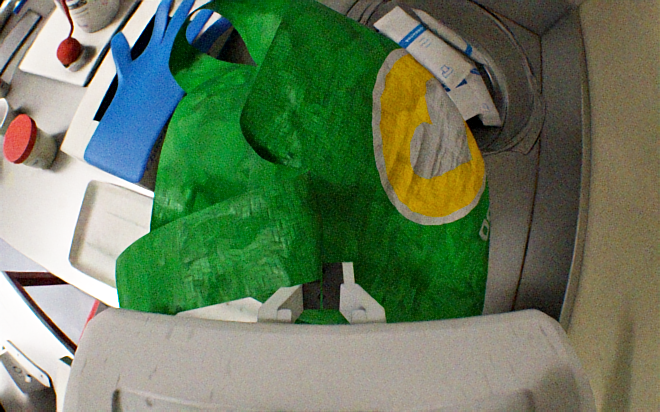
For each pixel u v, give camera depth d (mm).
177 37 299
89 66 373
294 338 118
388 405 96
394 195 256
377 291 271
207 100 272
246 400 95
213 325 120
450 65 378
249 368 105
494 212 422
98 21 363
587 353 265
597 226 315
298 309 159
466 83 394
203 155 263
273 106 201
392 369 108
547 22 450
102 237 354
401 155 249
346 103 221
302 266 154
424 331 121
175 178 298
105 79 317
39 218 344
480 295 324
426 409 96
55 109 369
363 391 100
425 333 121
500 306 404
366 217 246
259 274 151
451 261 303
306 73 208
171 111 320
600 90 344
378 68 236
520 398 95
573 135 369
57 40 372
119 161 305
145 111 316
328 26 224
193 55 330
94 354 98
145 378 95
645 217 241
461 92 389
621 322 234
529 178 438
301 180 164
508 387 98
